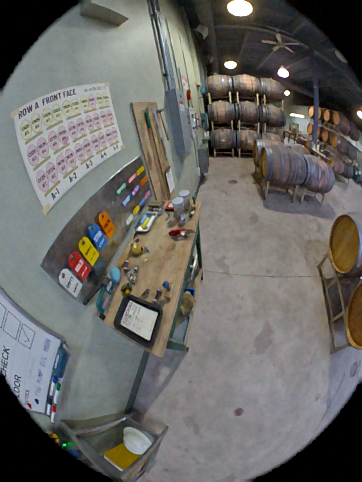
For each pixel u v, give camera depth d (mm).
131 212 763
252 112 2791
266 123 2923
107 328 554
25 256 174
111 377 482
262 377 617
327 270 947
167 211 883
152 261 622
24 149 117
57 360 176
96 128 422
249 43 1825
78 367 292
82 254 433
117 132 562
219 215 2186
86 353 371
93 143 431
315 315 728
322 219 1518
